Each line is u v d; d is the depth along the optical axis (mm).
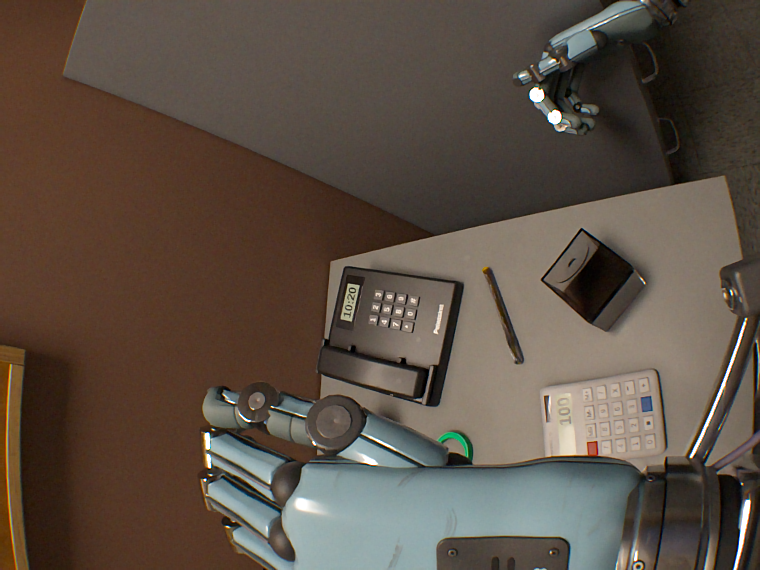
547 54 396
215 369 638
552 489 110
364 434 140
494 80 514
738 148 887
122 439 505
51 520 395
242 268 700
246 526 142
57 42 455
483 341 569
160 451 545
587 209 499
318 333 807
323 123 642
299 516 123
